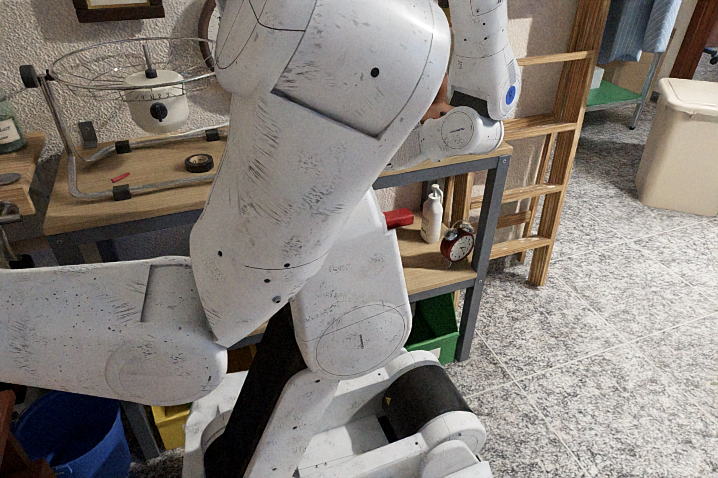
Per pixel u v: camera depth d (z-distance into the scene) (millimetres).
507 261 1973
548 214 1737
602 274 1971
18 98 1070
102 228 914
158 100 935
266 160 269
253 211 293
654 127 2377
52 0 997
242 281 322
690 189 2287
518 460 1325
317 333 600
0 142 997
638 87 3480
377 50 240
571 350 1643
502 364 1593
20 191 913
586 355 1626
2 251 944
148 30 1087
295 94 245
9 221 889
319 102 251
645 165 2430
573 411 1451
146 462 1312
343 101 252
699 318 1772
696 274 1976
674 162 2239
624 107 3498
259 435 743
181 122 993
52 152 1155
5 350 326
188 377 369
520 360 1607
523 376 1554
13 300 333
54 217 900
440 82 265
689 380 1546
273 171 273
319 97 248
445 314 1573
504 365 1589
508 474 1293
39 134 1104
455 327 1524
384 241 558
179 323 350
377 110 261
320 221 301
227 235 309
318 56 230
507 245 1742
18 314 329
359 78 244
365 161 283
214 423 899
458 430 881
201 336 353
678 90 2201
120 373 351
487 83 742
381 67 245
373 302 607
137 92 922
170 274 388
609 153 2882
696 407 1466
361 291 588
